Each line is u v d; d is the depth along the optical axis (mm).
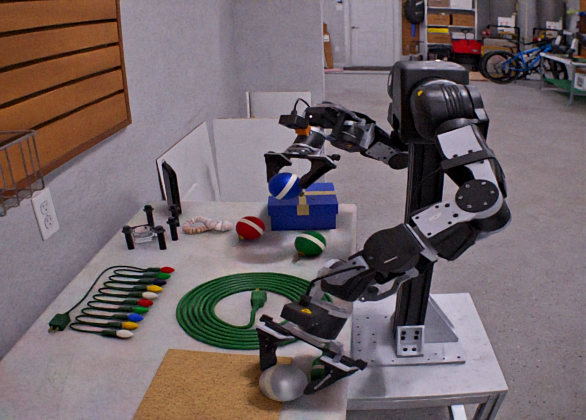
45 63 950
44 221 1012
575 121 5396
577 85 6514
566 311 1971
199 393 737
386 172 3753
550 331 1851
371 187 3467
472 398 1035
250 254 1188
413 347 1168
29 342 852
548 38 8542
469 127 727
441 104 757
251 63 2668
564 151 4226
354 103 6259
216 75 2320
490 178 663
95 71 1168
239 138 1937
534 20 8929
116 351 841
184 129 1922
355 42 9727
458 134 731
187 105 1941
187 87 1927
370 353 1175
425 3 8778
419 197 1025
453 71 872
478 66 8215
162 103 1683
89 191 1221
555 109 6032
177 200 1376
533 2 8751
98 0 1128
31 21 874
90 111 1164
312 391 692
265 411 698
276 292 1023
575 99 6814
